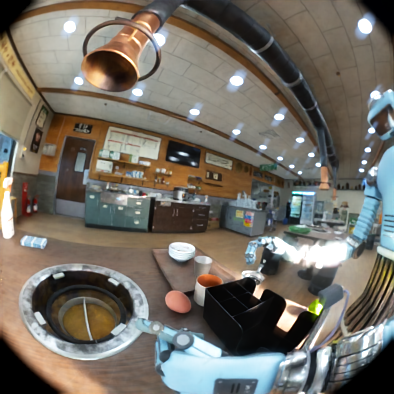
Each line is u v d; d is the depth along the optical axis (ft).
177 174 13.758
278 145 11.380
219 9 1.429
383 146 3.759
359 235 0.965
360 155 7.103
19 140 3.615
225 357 0.213
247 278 1.089
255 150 13.487
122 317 0.790
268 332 0.612
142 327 0.329
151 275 1.461
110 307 0.946
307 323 0.437
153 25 0.843
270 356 0.172
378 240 4.794
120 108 8.292
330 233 4.150
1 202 1.401
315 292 3.089
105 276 1.194
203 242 9.979
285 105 5.713
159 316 0.821
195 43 3.441
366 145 5.382
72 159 8.830
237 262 6.854
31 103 3.525
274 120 7.765
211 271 1.763
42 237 1.238
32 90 3.125
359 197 12.207
